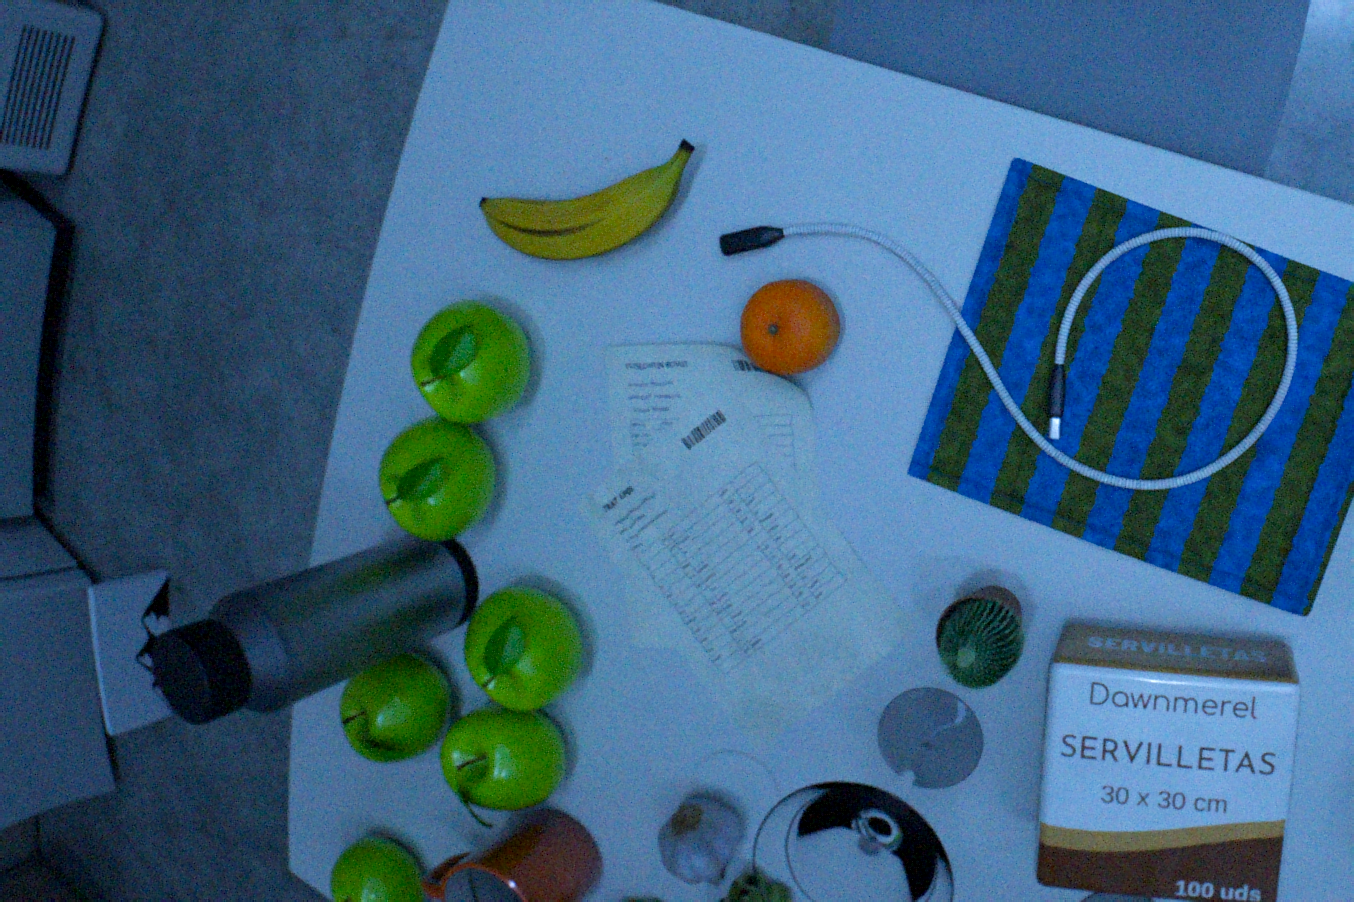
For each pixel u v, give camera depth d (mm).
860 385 691
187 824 1409
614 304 702
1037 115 701
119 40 1530
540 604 651
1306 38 1444
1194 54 996
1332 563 669
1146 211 688
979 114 702
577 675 654
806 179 703
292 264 1479
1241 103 986
